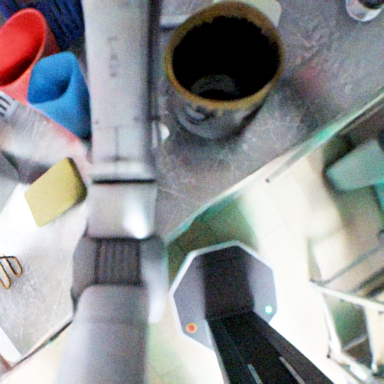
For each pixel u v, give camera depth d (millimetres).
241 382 408
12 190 277
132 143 130
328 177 599
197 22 81
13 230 311
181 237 996
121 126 120
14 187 274
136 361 114
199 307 859
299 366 359
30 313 364
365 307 484
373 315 477
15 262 334
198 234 963
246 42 87
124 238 182
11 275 347
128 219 164
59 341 1503
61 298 331
